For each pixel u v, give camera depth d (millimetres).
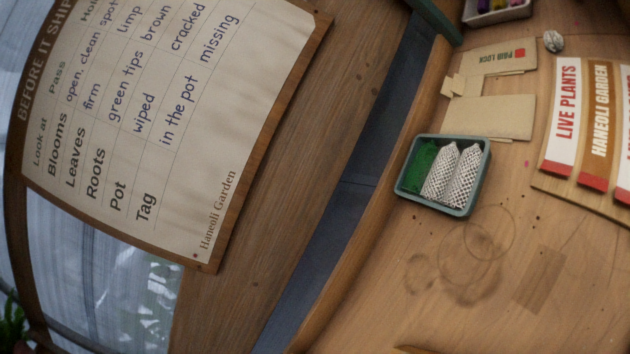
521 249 201
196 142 352
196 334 448
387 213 464
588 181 119
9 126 175
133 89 291
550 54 187
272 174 419
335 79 411
